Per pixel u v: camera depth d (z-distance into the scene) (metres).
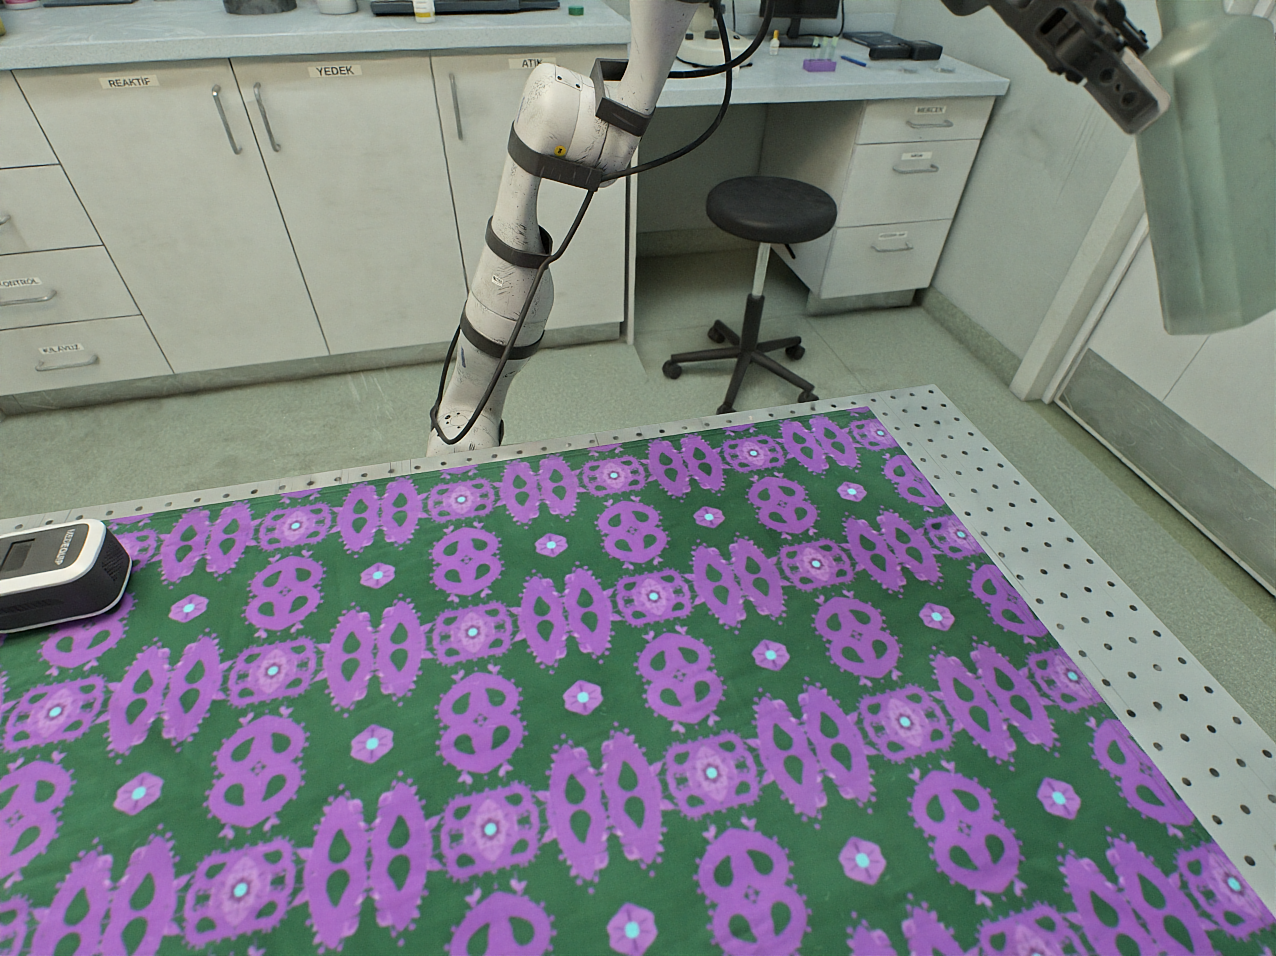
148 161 1.435
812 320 2.276
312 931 0.362
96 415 1.806
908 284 2.231
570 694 0.471
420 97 1.491
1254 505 1.453
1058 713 0.468
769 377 2.019
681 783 0.427
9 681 0.463
